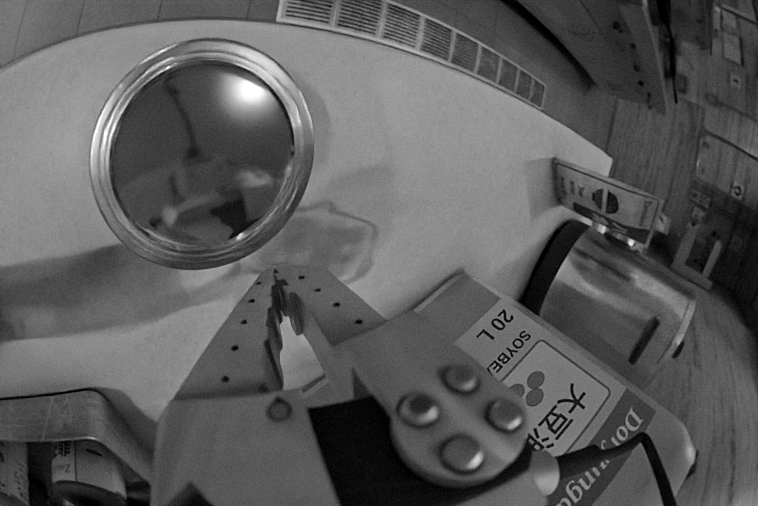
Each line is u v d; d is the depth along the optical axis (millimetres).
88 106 78
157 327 158
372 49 159
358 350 51
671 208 2282
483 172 280
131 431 161
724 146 1481
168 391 181
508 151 289
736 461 229
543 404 192
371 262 249
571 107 1927
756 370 553
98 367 133
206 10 538
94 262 114
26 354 83
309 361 262
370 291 265
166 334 164
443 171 248
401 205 239
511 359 229
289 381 259
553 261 447
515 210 353
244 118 73
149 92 52
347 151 188
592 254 410
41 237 83
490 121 252
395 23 901
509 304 268
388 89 181
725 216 1651
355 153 192
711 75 1295
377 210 227
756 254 1316
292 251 200
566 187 370
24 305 80
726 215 1649
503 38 1215
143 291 143
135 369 156
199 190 75
